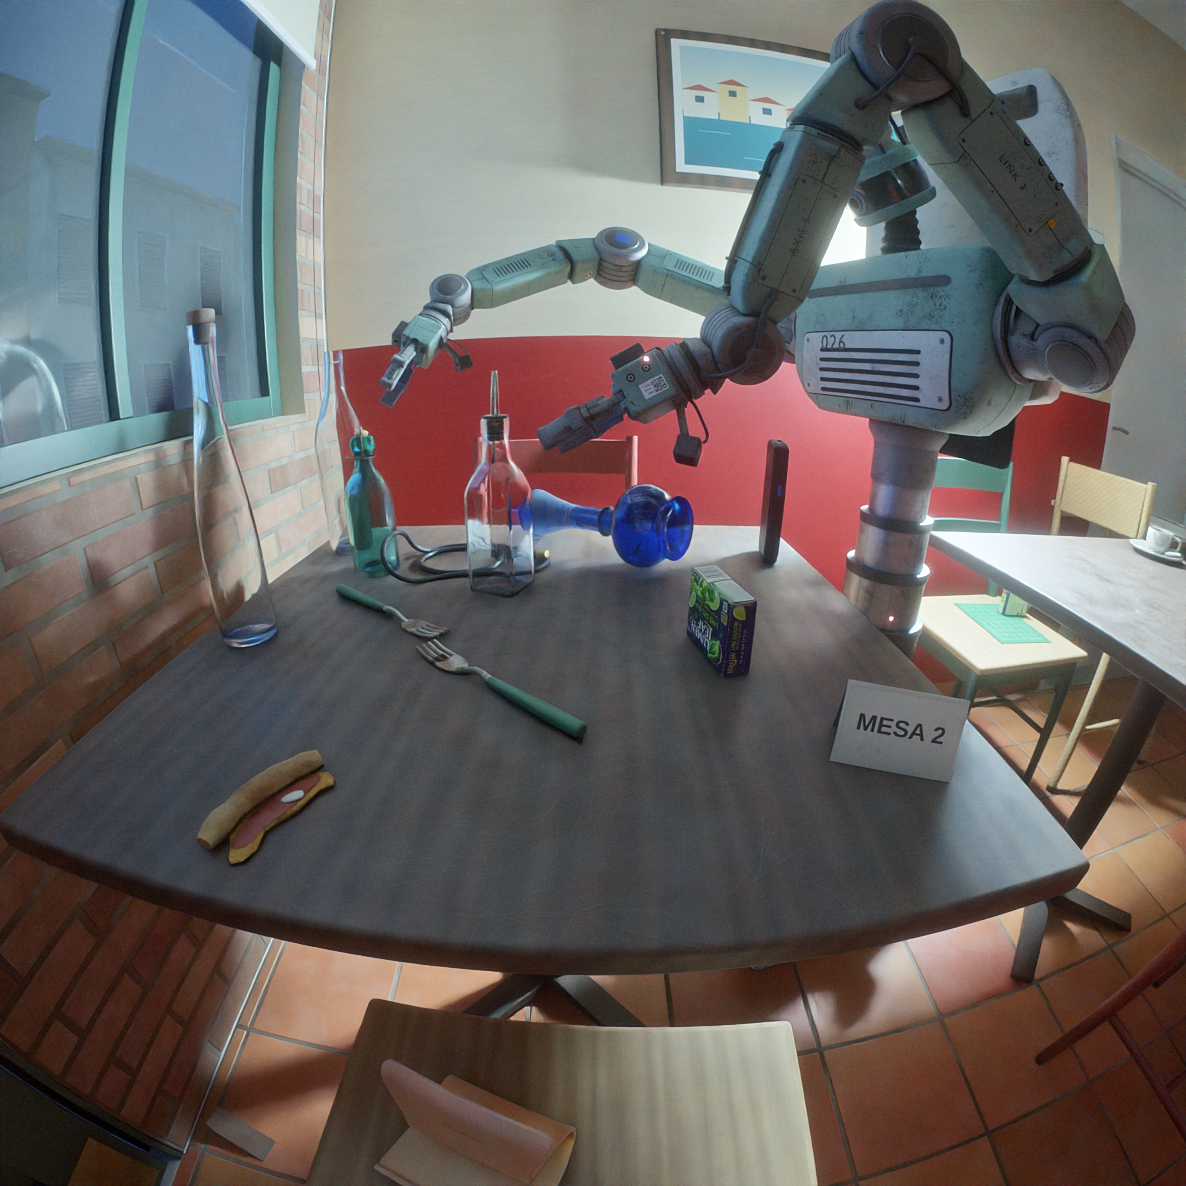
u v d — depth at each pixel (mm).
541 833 294
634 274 927
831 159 348
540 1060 363
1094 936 675
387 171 1036
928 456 682
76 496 500
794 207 381
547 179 1053
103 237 518
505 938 227
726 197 1059
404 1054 359
